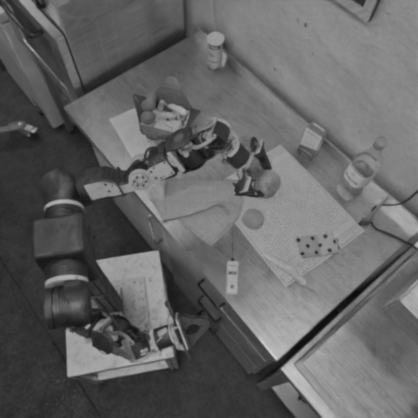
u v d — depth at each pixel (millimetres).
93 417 1887
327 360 1182
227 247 1321
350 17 1124
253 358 1553
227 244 1326
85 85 1606
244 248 1320
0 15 1833
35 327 2062
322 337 1189
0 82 2771
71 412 1895
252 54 1575
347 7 1083
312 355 1187
